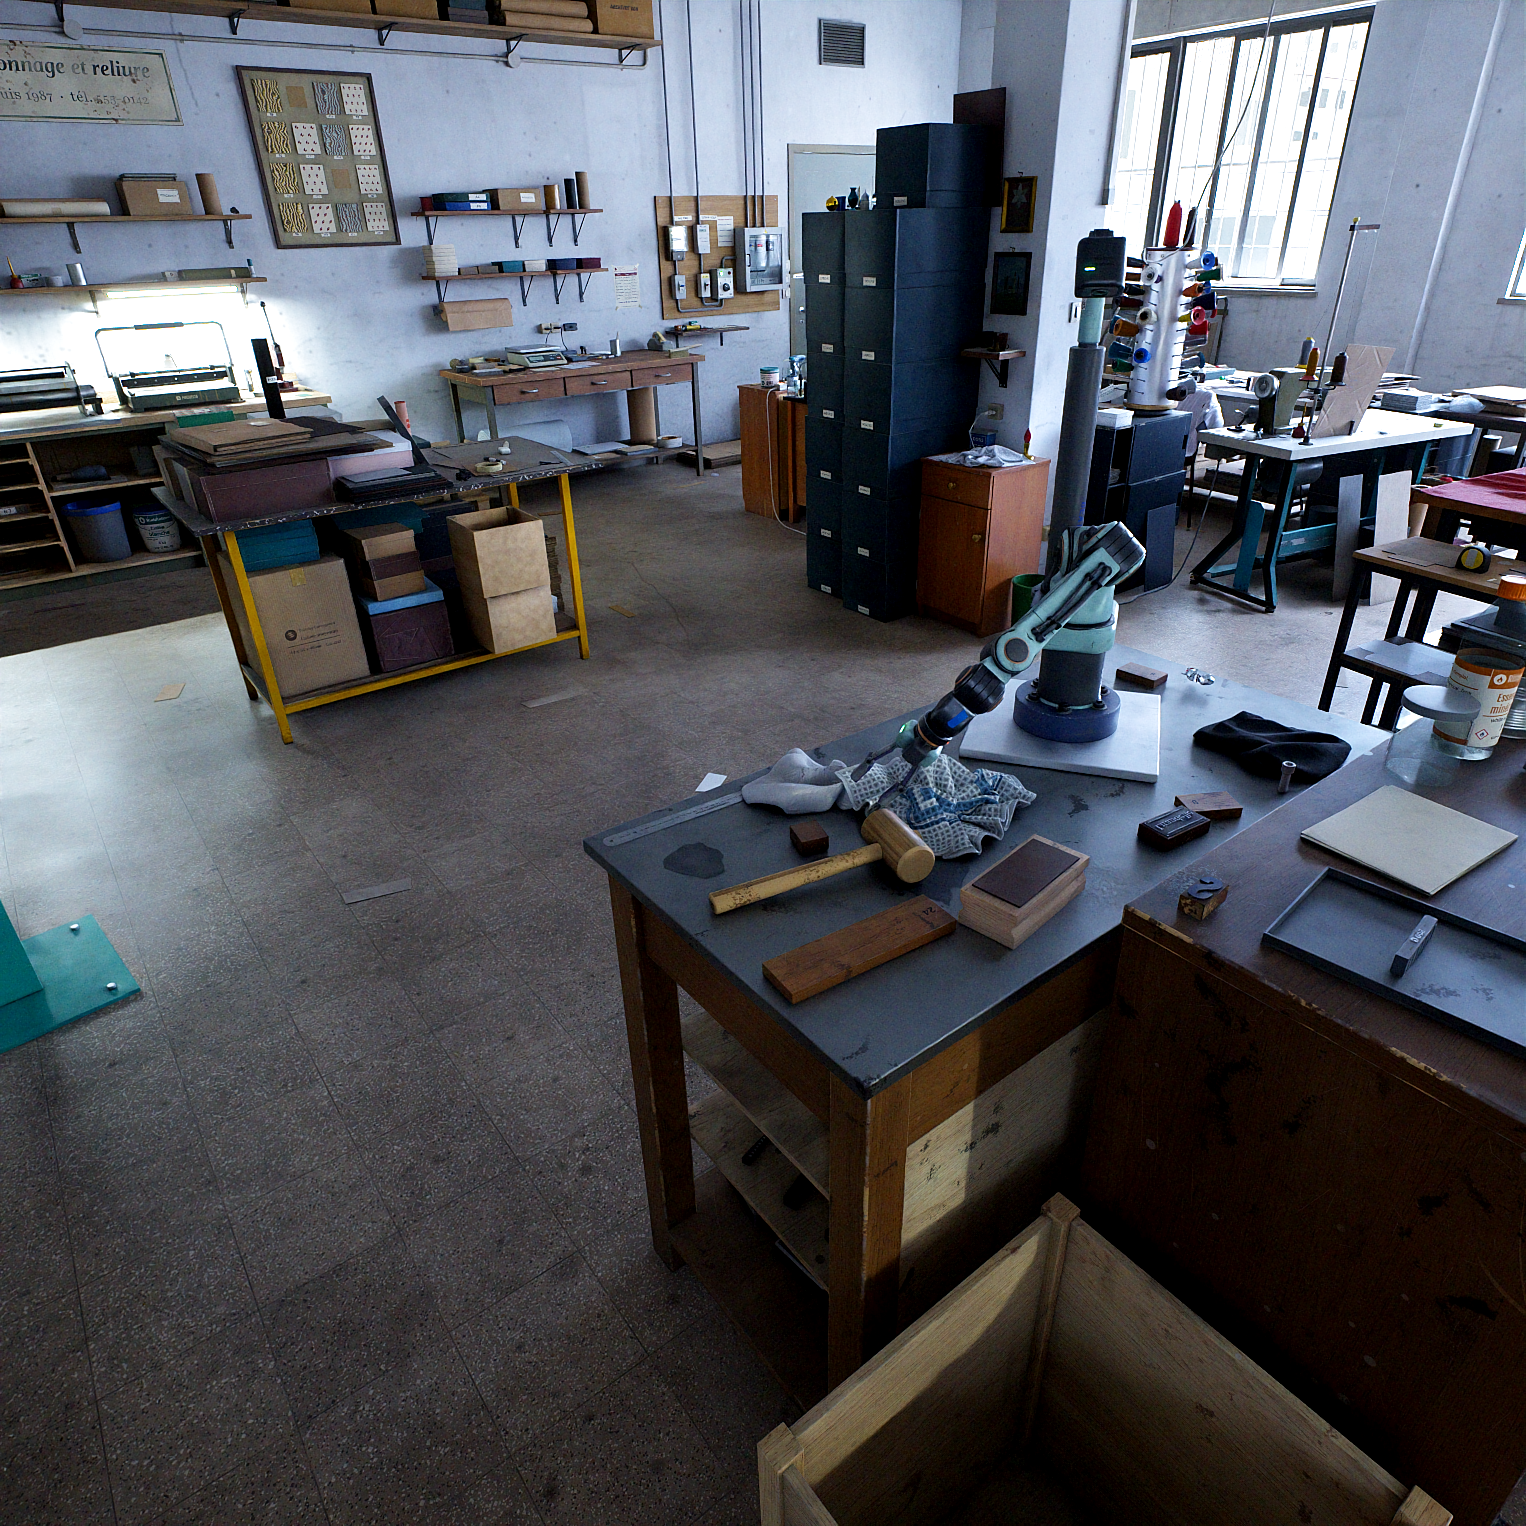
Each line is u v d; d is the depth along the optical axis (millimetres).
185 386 5611
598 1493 1493
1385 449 4911
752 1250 1708
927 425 4392
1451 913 1045
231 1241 1883
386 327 6439
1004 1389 1356
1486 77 5667
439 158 6270
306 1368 1668
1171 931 1054
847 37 7646
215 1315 1754
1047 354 4280
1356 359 4295
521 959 2590
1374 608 4709
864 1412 1098
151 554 5648
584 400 7443
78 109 5160
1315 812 1252
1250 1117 1061
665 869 1351
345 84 5818
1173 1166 1174
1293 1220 1058
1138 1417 1245
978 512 4243
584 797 3320
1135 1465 1280
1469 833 1189
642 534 6138
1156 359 4600
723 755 3559
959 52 8338
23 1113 2171
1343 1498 1017
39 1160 2059
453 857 3020
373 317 6372
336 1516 1475
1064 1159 1449
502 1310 1750
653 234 7299
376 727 3827
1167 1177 1187
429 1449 1553
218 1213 1937
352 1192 1973
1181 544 5688
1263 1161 1066
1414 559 2838
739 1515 1463
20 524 5628
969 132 3953
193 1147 2079
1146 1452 1254
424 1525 1462
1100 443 4550
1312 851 1176
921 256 4025
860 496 4540
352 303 6270
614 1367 1658
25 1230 1914
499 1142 2072
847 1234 1183
